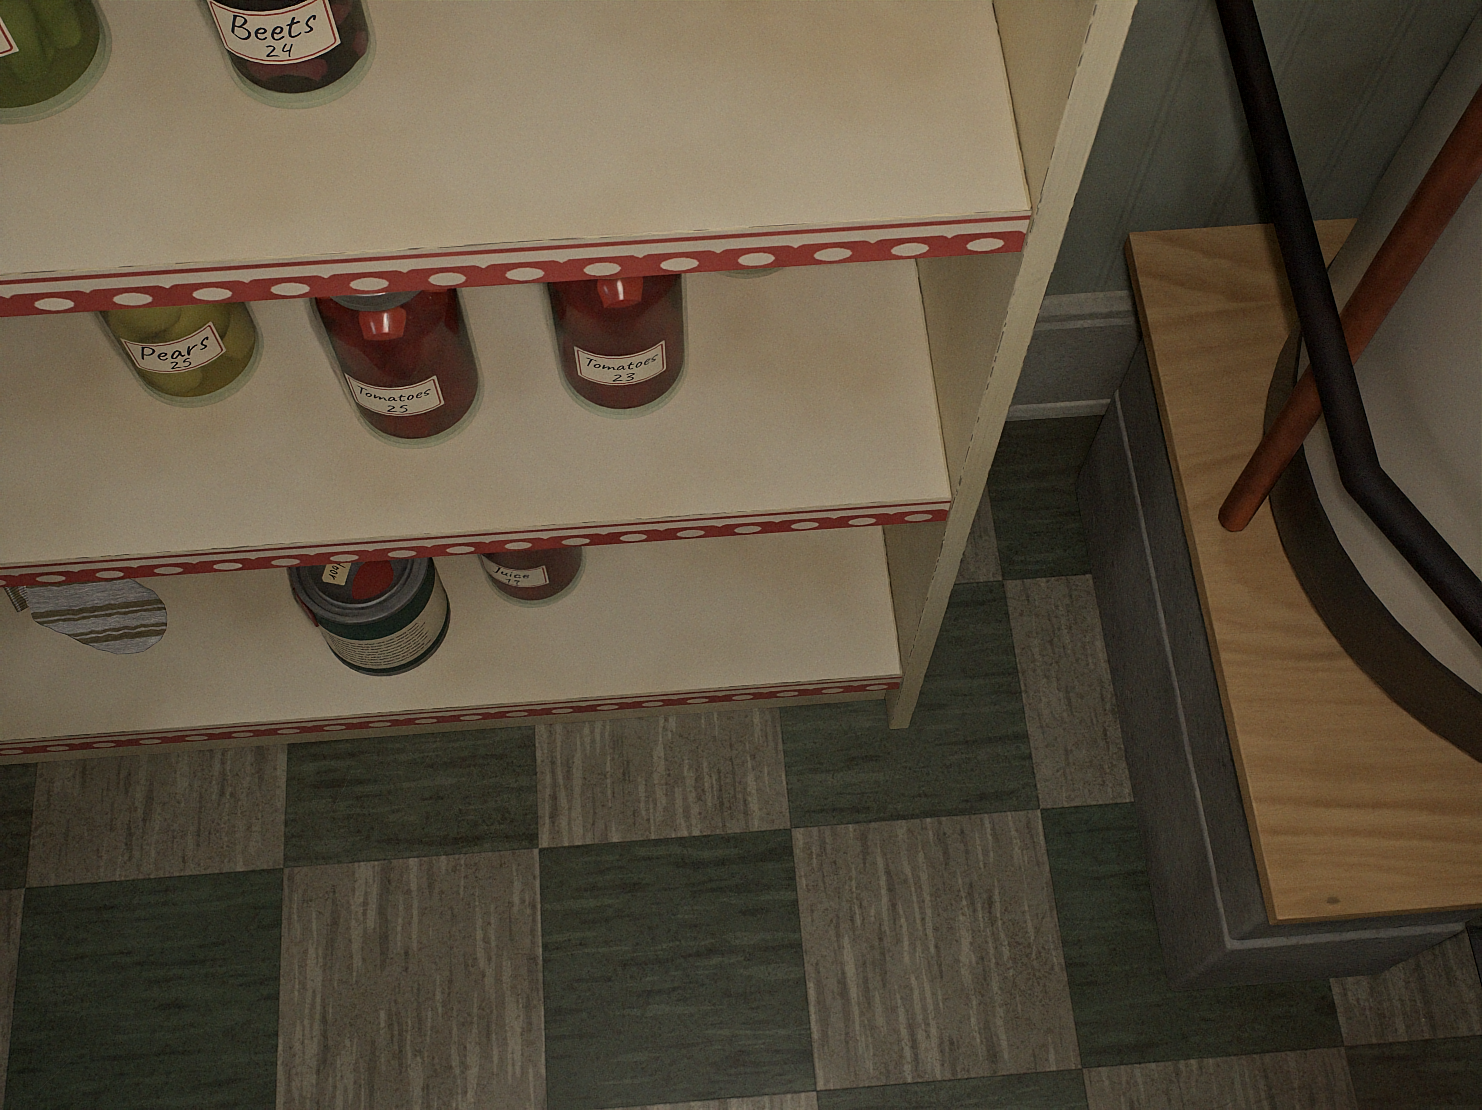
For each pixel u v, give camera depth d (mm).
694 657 1431
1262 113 967
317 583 1324
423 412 1082
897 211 825
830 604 1452
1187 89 1279
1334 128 1337
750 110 851
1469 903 1086
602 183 831
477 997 1447
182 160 835
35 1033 1432
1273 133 960
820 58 865
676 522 1116
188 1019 1438
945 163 838
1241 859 1236
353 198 826
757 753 1541
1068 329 1551
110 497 1112
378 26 872
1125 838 1510
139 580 1457
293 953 1462
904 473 1124
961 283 1033
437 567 1464
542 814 1516
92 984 1449
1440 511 942
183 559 1106
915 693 1464
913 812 1519
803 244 836
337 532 1103
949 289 1076
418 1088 1415
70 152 837
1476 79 846
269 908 1478
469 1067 1422
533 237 817
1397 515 858
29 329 1167
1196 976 1385
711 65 863
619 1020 1440
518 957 1462
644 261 838
